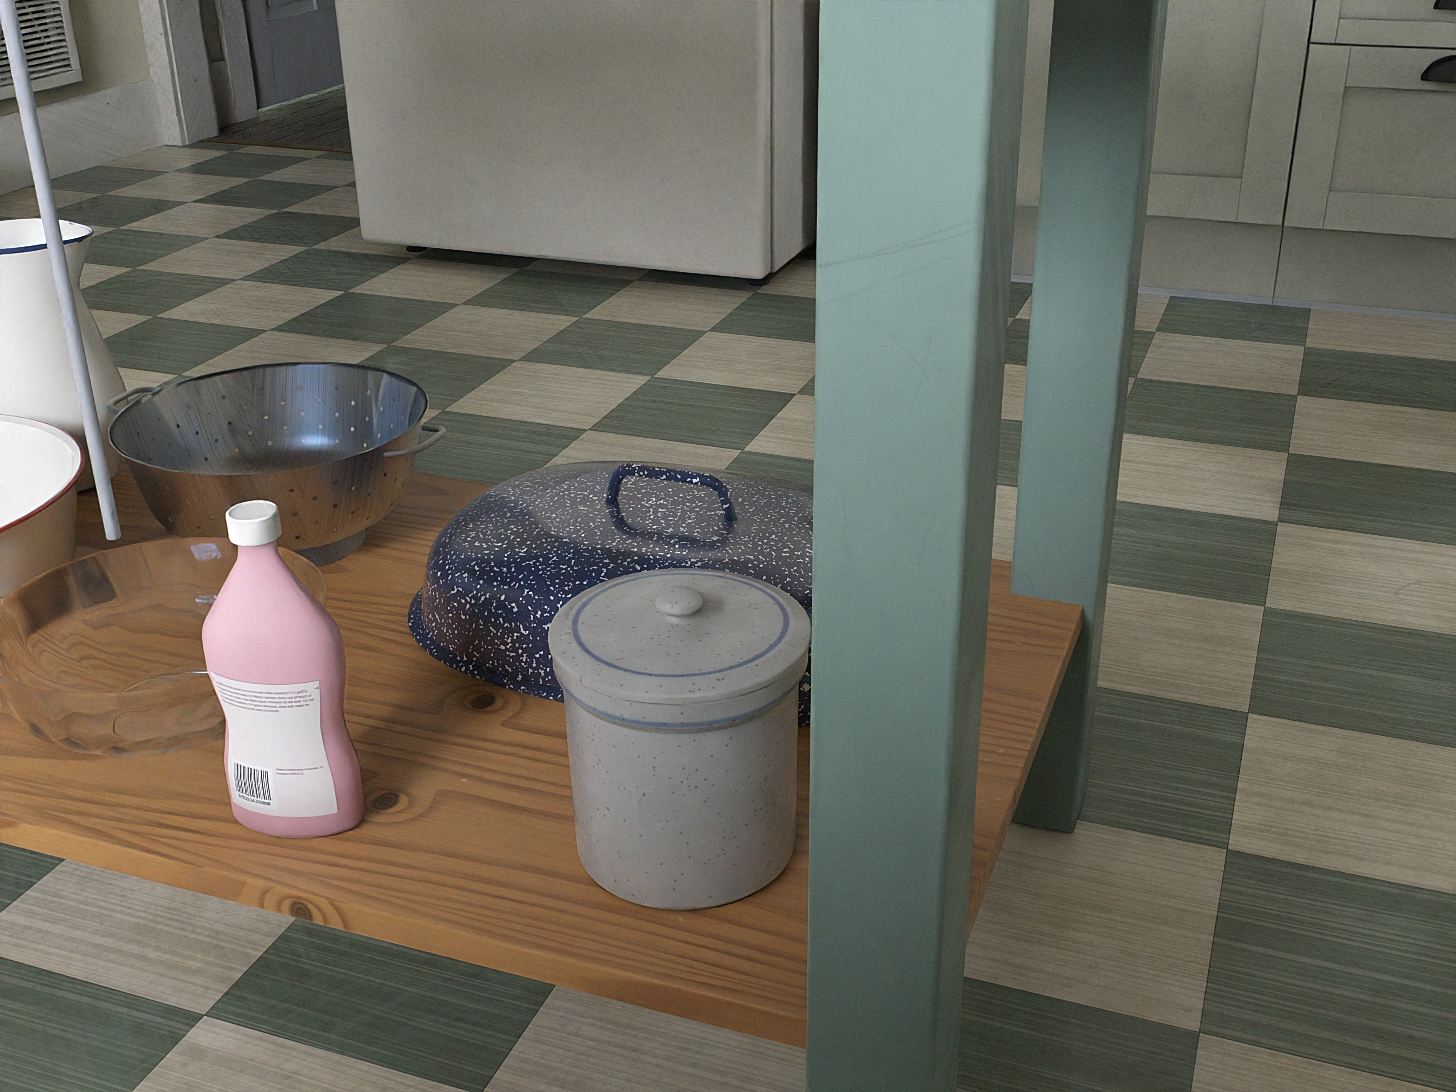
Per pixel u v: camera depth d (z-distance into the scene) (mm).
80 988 1201
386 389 1425
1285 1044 1136
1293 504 1967
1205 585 1774
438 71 2769
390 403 1424
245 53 4203
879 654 725
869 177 634
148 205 3406
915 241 638
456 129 2803
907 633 715
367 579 1319
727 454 2130
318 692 953
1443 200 2480
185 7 3888
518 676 1149
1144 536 1889
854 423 681
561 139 2740
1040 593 1275
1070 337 1179
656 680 859
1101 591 1284
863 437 683
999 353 700
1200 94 2548
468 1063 1126
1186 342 2527
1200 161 2590
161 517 1290
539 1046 1141
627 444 2165
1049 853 1338
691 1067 1121
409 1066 1124
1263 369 2410
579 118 2712
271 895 960
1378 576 1790
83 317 1448
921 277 644
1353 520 1924
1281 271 2672
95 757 1083
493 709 1133
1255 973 1203
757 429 2210
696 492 1239
